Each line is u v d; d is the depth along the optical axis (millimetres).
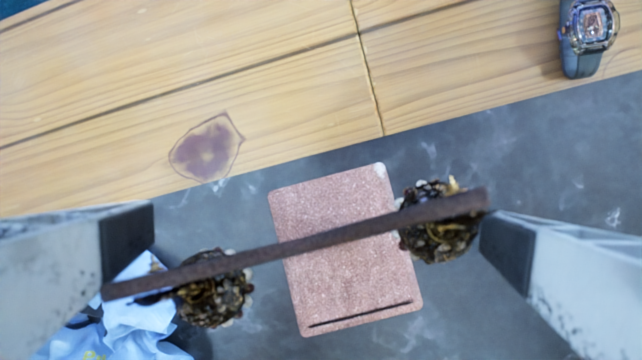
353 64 447
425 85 440
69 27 483
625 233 435
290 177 474
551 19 414
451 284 469
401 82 443
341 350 499
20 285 59
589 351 64
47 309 66
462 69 433
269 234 488
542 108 427
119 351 499
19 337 59
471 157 444
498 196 447
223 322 115
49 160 513
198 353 526
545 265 78
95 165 506
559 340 462
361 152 459
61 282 69
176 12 463
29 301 61
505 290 462
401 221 79
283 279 495
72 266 72
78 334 488
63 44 487
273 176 477
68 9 480
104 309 482
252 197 484
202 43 465
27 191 525
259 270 497
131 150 496
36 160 516
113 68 483
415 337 484
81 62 488
